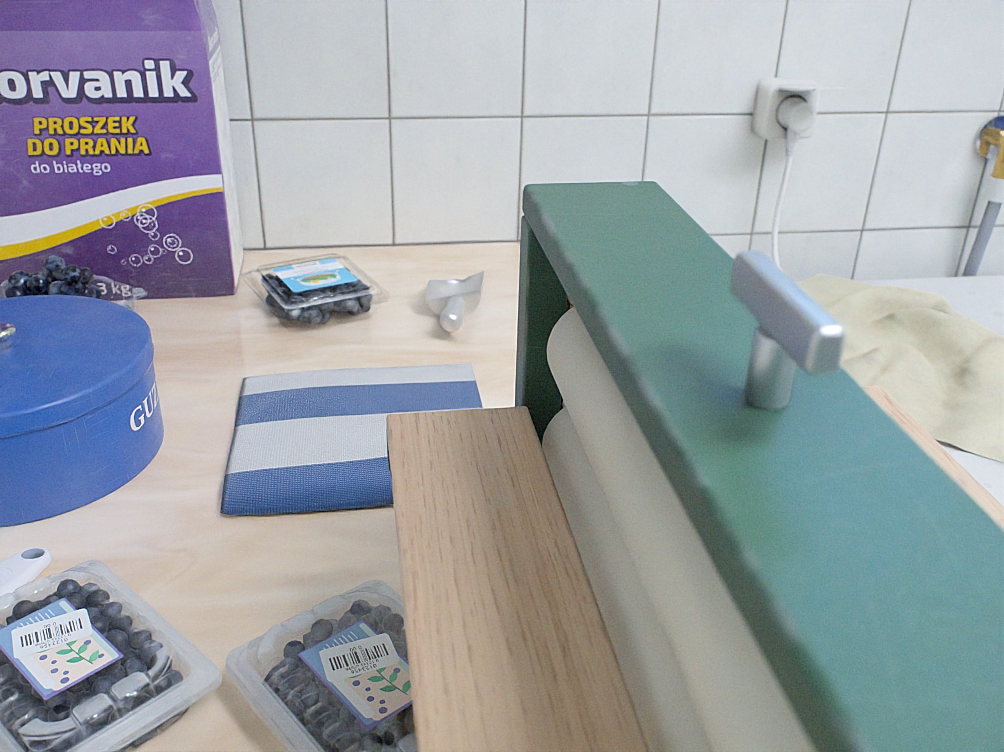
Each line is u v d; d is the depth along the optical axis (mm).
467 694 335
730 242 1209
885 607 211
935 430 886
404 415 502
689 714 325
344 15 1012
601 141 1121
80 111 887
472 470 458
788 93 1093
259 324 938
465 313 958
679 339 329
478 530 417
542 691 337
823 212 1210
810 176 1184
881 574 221
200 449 738
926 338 1030
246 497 671
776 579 219
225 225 959
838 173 1188
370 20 1019
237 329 927
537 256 483
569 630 364
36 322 725
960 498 249
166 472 710
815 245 1230
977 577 221
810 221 1213
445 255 1116
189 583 602
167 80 887
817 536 233
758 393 286
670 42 1080
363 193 1105
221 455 732
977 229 1257
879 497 249
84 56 866
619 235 420
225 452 736
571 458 471
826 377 307
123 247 952
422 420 498
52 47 859
